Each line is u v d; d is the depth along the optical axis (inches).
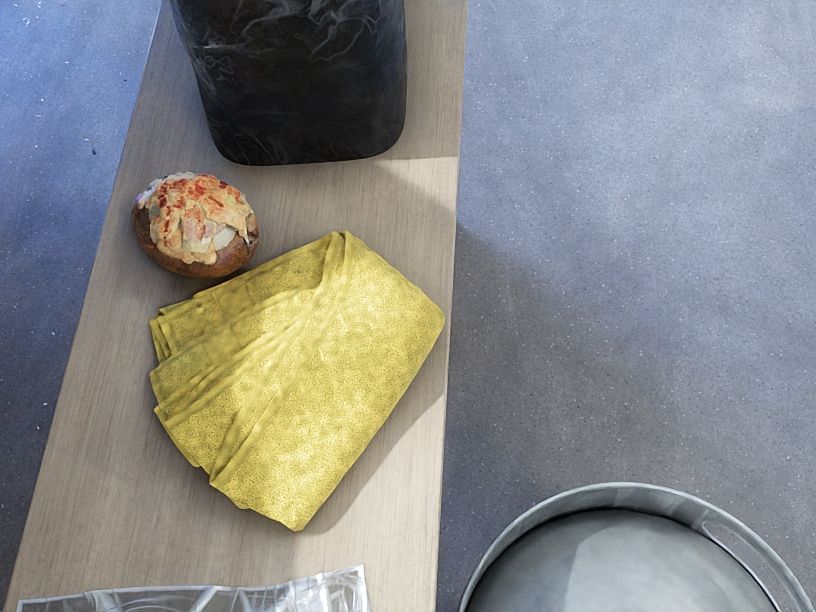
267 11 30.80
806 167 59.01
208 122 36.82
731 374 52.61
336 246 33.06
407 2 41.82
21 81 63.41
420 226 36.36
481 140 60.45
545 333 53.99
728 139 60.12
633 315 54.42
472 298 55.13
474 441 51.06
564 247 56.63
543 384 52.53
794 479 49.78
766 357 53.05
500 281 55.62
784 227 57.00
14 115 62.07
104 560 30.64
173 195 33.00
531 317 54.48
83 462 32.19
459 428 51.42
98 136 61.14
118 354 34.06
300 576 30.28
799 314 54.27
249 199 37.08
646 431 51.15
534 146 60.15
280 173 37.64
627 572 33.63
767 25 64.53
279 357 31.50
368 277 32.41
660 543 34.38
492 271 55.95
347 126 36.20
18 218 58.30
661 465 50.25
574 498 34.19
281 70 33.30
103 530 31.09
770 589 47.20
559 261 56.18
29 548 30.87
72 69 63.82
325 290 32.77
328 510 31.26
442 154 37.93
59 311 55.23
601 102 61.70
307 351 31.09
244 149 37.07
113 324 34.63
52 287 55.98
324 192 37.18
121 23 65.69
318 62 33.08
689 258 56.12
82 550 30.80
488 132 60.73
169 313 33.86
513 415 51.71
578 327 54.13
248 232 34.35
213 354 32.29
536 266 56.05
